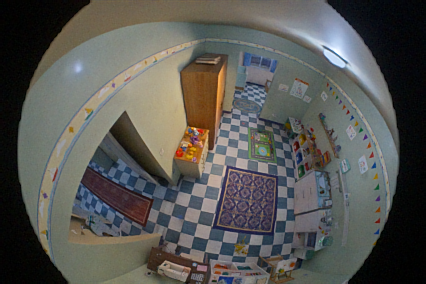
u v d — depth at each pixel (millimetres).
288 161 3028
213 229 2160
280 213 2263
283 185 2646
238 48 2145
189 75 1589
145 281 737
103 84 506
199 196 2558
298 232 1857
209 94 1830
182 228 2156
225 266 1553
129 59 627
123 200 2382
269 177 2779
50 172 203
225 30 1787
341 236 720
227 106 3827
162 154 1673
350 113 1079
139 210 2296
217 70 1545
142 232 2017
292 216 2180
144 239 1317
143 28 543
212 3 269
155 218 2235
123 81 679
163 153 1726
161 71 1130
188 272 1100
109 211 2162
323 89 1930
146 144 1254
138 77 828
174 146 2101
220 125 3462
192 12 472
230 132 3575
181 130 2283
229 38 1960
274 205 2383
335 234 909
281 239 1904
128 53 582
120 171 2817
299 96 2660
